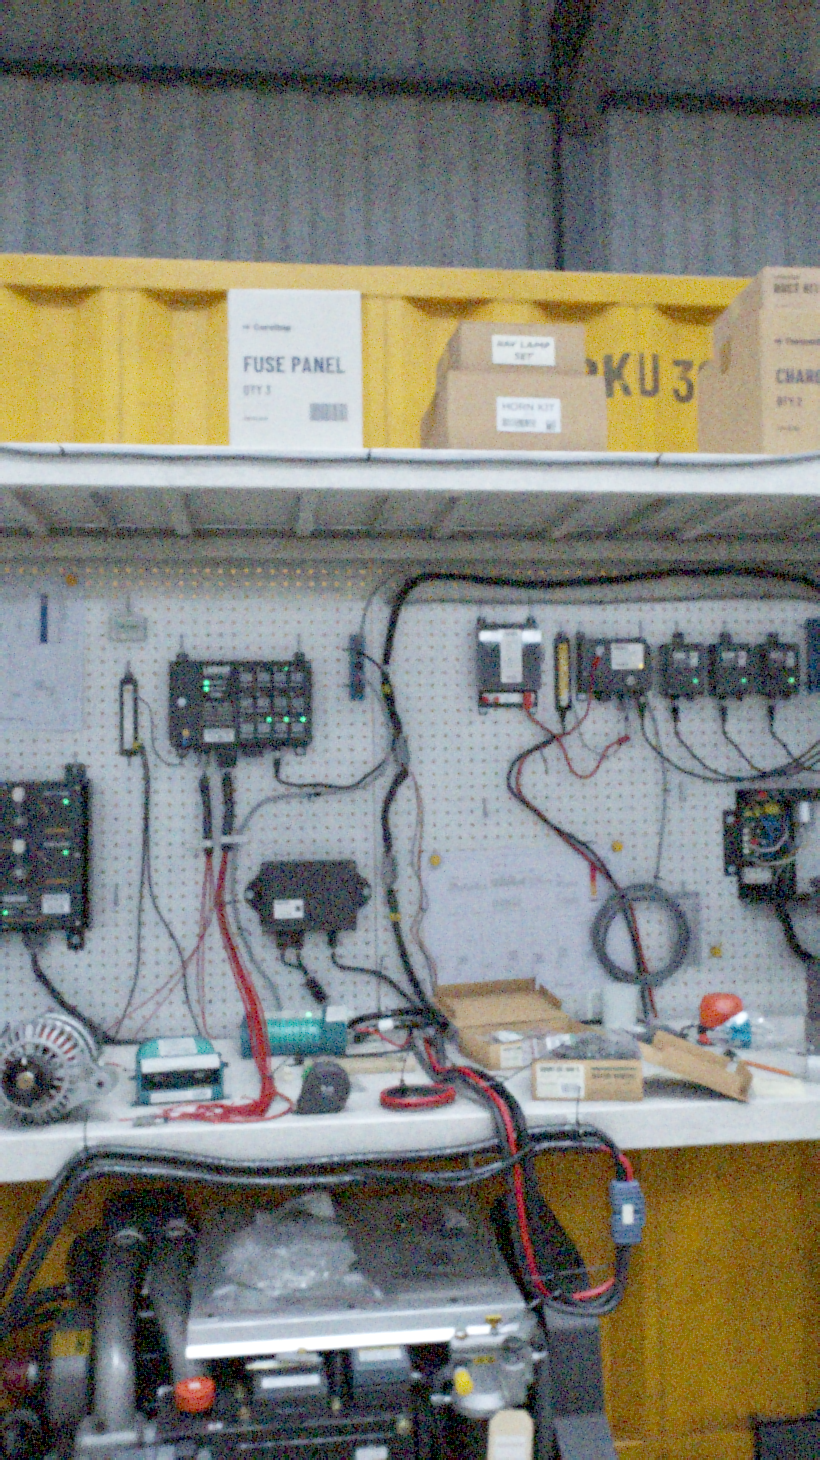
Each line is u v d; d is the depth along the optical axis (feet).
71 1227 7.855
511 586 7.917
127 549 7.559
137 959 7.555
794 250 18.688
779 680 8.000
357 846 7.771
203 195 17.635
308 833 7.738
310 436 6.030
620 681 7.890
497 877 7.861
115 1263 6.300
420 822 7.791
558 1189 8.170
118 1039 7.408
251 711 7.596
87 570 8.016
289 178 17.729
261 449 5.838
